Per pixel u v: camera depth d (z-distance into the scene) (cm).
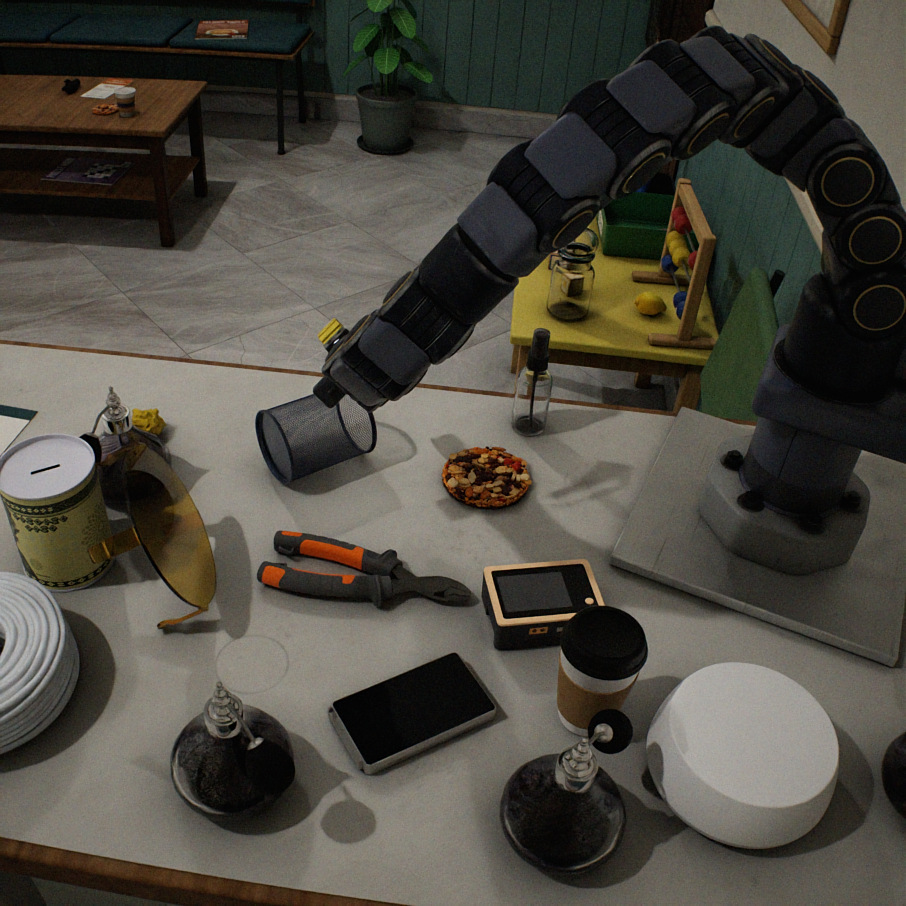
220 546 88.5
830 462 83.1
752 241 194.1
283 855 65.3
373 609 83.7
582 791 62.0
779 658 81.8
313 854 65.6
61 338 277.4
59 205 347.2
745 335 149.2
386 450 100.9
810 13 162.5
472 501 94.4
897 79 124.7
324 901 63.0
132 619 81.0
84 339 277.5
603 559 90.2
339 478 97.0
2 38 369.3
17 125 295.4
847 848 67.7
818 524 85.6
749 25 214.8
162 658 78.0
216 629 80.8
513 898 63.9
